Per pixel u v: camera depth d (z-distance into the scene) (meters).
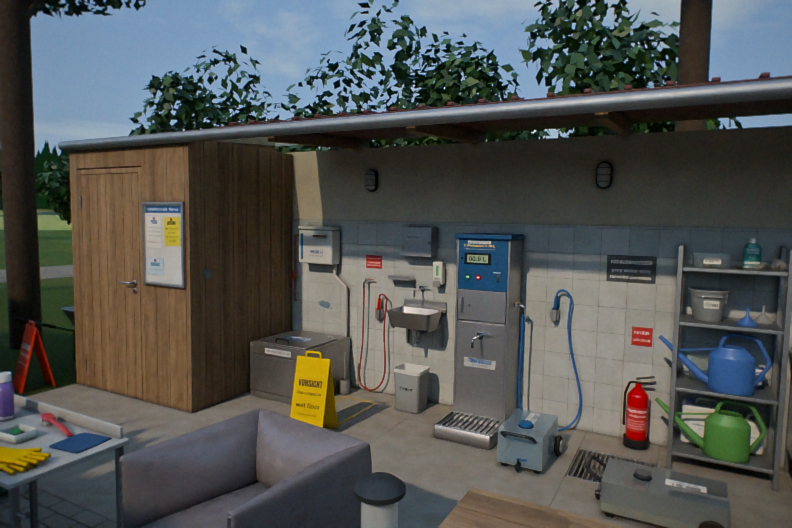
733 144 3.683
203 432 2.305
